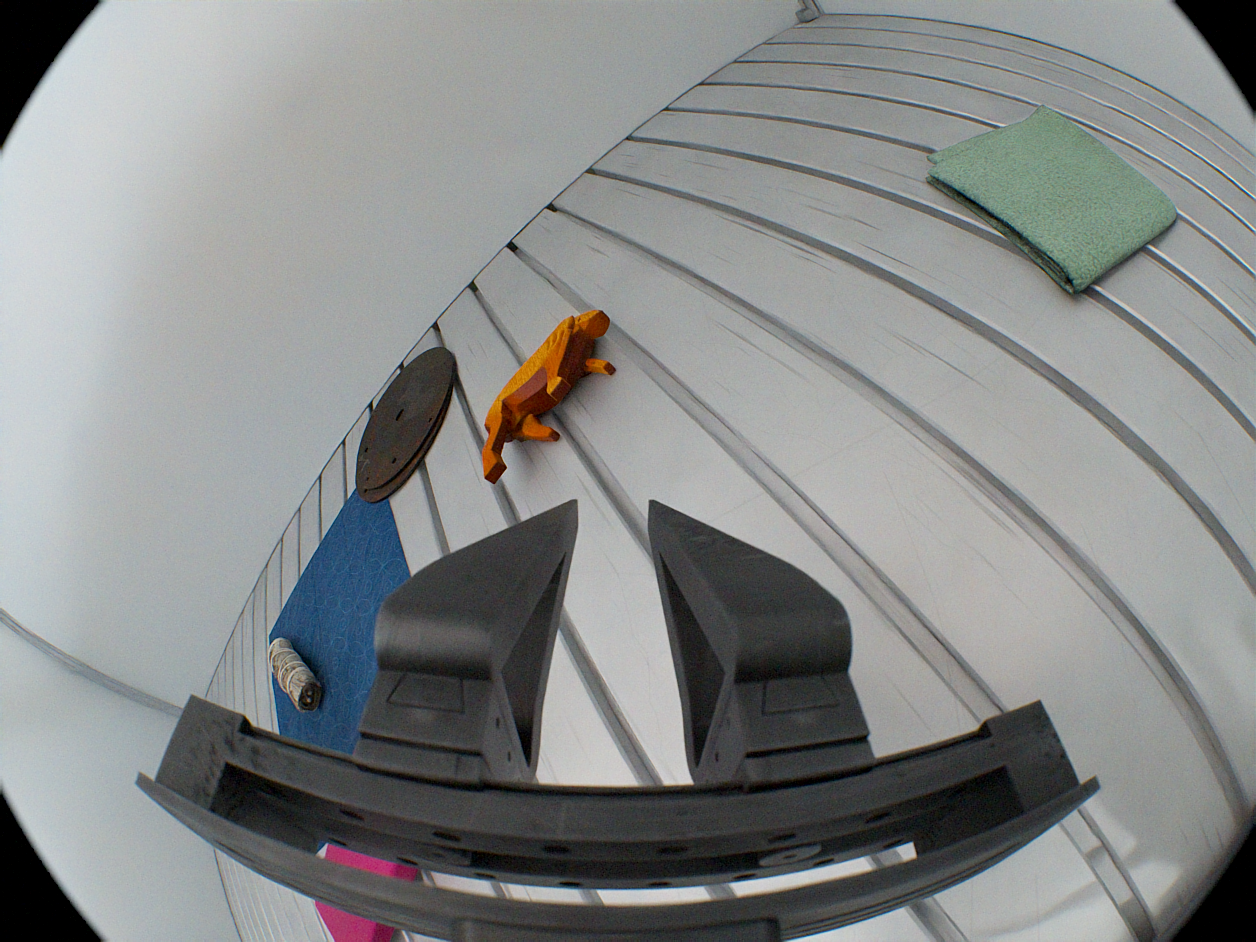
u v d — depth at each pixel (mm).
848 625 72
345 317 457
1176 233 116
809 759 59
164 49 142
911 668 150
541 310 387
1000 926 76
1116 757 84
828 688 69
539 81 397
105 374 303
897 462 185
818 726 63
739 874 64
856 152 274
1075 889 65
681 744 183
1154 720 79
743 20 421
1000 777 53
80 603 376
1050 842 85
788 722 64
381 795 51
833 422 209
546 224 467
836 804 53
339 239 405
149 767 428
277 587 503
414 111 361
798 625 71
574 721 214
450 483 352
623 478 262
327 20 246
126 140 182
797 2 417
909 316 207
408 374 475
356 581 377
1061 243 155
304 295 418
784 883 133
